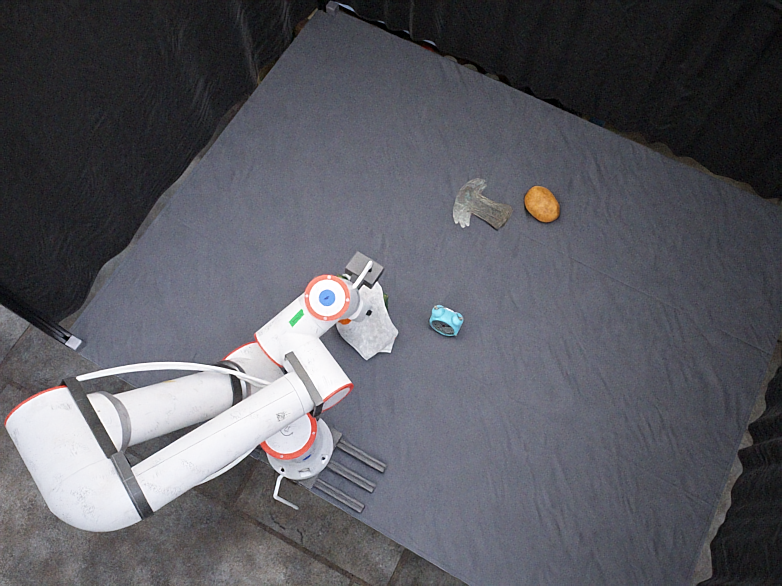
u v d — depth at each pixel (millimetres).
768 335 1615
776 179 1681
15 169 1254
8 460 2297
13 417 985
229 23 1614
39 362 2424
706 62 1509
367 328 1539
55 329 1516
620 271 1673
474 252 1689
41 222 1385
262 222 1714
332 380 1111
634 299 1646
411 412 1539
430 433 1522
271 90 1865
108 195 1529
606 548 1435
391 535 1441
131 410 1086
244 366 1306
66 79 1259
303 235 1702
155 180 1682
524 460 1501
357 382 1563
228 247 1687
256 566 2182
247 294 1641
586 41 1630
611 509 1465
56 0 1150
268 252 1683
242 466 2296
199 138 1752
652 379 1573
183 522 2229
